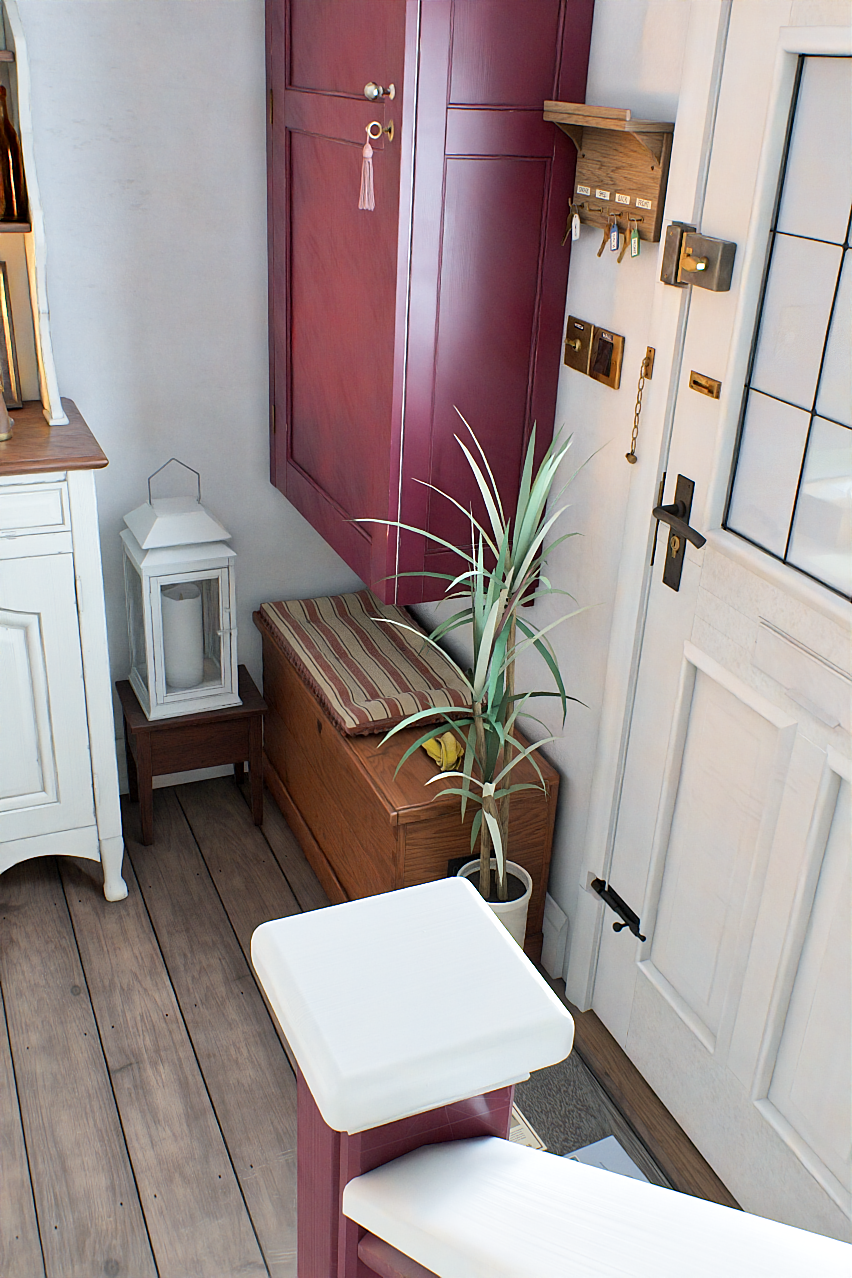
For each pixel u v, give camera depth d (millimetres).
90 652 2322
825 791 1608
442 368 2039
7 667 2271
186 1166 1985
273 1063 2196
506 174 1940
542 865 2371
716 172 1659
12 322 2341
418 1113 502
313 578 2941
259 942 533
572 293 2048
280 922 541
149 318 2522
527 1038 488
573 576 2176
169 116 2373
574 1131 2083
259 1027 2275
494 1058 482
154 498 2692
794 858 1702
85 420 2557
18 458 2115
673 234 1715
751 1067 1869
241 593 2879
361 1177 501
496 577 1954
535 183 1966
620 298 1915
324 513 2438
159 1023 2272
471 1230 390
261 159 2478
